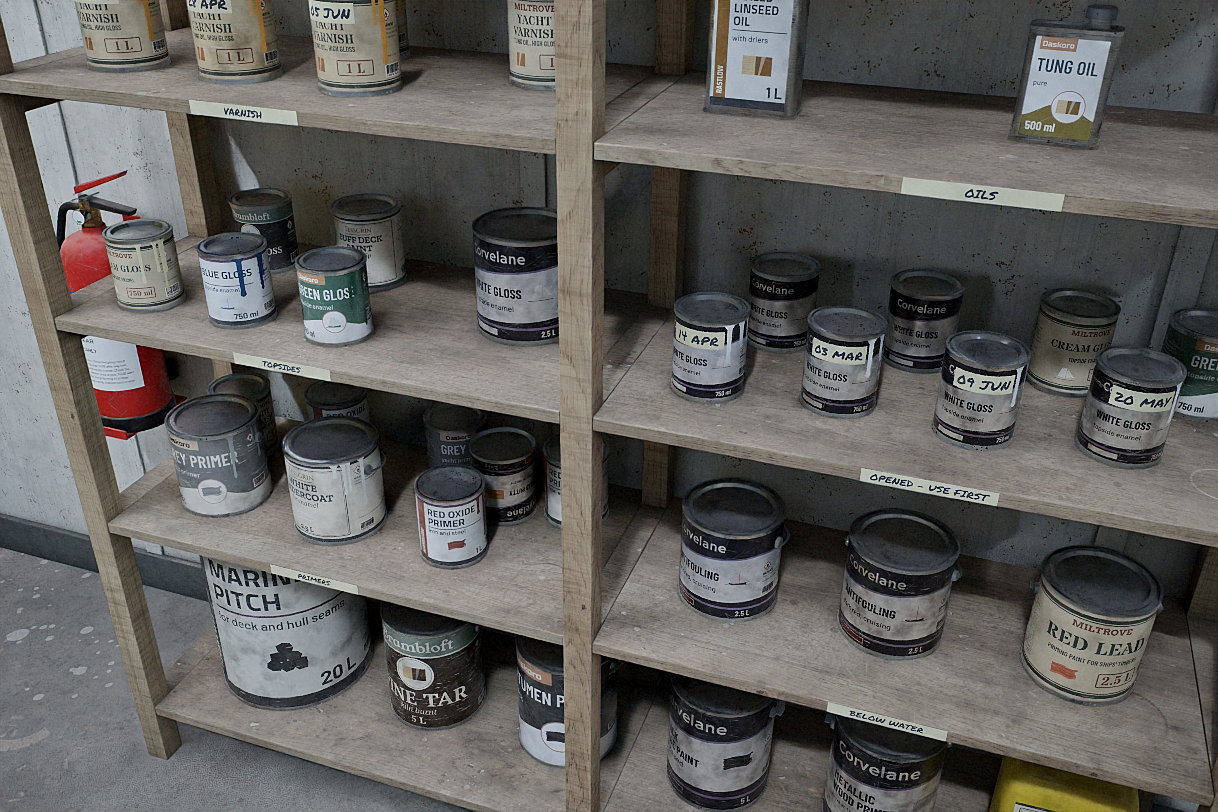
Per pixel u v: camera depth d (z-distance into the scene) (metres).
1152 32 1.406
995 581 1.753
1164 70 1.421
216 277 1.612
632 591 1.722
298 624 1.982
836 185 1.184
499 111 1.373
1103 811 1.629
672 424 1.417
